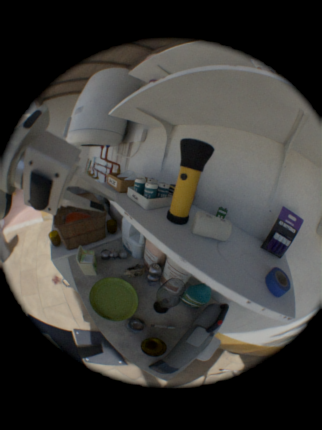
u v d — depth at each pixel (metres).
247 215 0.277
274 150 0.176
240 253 0.184
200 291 0.303
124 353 0.102
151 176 0.509
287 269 0.136
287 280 0.088
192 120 0.278
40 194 0.061
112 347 0.297
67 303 0.496
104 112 0.313
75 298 0.615
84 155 1.603
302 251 0.145
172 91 0.133
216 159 0.304
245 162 0.248
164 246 0.171
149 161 0.499
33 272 0.425
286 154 0.136
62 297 0.513
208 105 0.162
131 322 0.226
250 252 0.191
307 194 0.128
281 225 0.173
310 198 0.121
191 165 0.186
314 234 0.111
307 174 0.114
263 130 0.155
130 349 0.128
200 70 0.054
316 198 0.101
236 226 0.305
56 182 0.078
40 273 0.519
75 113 0.238
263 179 0.224
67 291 0.624
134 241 0.507
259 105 0.080
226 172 0.294
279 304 0.063
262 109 0.085
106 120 0.351
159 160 0.457
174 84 0.106
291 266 0.171
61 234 0.362
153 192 0.269
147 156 0.502
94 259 0.385
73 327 0.281
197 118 0.253
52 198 0.090
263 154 0.204
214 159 0.308
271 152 0.185
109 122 0.370
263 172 0.219
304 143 0.067
